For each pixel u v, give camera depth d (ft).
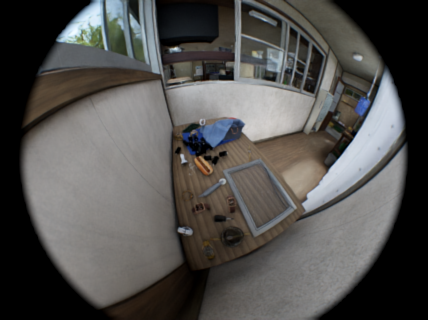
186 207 1.443
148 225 0.615
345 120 7.005
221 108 3.809
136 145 0.816
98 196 0.276
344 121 7.225
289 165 4.622
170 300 0.210
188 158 2.234
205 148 2.317
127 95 0.675
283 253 0.726
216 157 2.077
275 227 1.114
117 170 0.484
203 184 1.754
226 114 4.074
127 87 0.659
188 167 2.046
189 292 0.430
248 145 2.512
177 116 3.465
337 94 4.432
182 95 2.993
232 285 0.501
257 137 5.770
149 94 1.329
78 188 0.174
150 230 0.607
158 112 1.822
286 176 4.145
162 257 0.542
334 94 4.471
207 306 0.239
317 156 4.970
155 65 1.965
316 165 4.419
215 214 1.362
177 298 0.267
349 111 5.891
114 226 0.298
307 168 4.345
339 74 3.279
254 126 5.058
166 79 3.409
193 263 0.833
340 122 7.631
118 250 0.234
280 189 1.555
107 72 0.310
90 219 0.180
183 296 0.329
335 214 0.591
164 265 0.492
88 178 0.243
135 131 0.828
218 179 1.823
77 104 0.176
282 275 0.362
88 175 0.247
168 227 0.956
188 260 0.860
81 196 0.178
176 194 1.606
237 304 0.220
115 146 0.503
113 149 0.478
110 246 0.205
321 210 1.044
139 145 0.880
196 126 3.270
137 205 0.590
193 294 0.397
